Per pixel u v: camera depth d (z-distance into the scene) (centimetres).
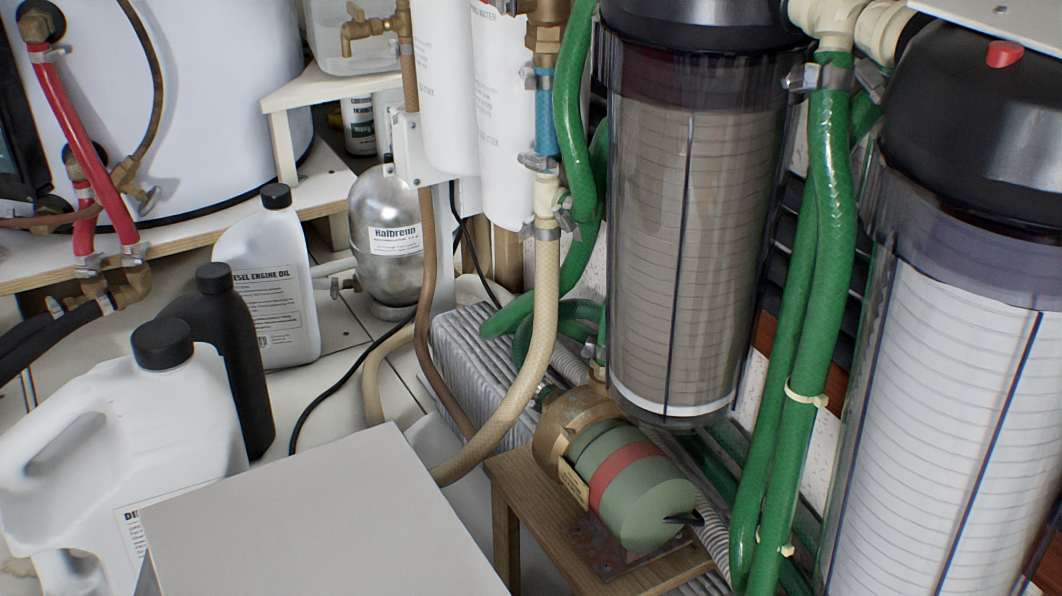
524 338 83.1
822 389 49.6
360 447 67.2
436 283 104.7
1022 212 31.7
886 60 40.3
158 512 62.1
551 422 71.6
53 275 115.1
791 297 55.1
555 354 90.6
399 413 110.8
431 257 99.1
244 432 101.3
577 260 73.2
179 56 114.5
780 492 53.8
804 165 60.3
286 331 114.5
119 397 76.4
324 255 140.2
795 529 67.9
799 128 59.7
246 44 121.0
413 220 116.8
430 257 99.1
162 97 110.7
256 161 128.4
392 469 65.4
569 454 71.4
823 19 42.2
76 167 112.2
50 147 115.0
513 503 76.3
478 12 66.8
